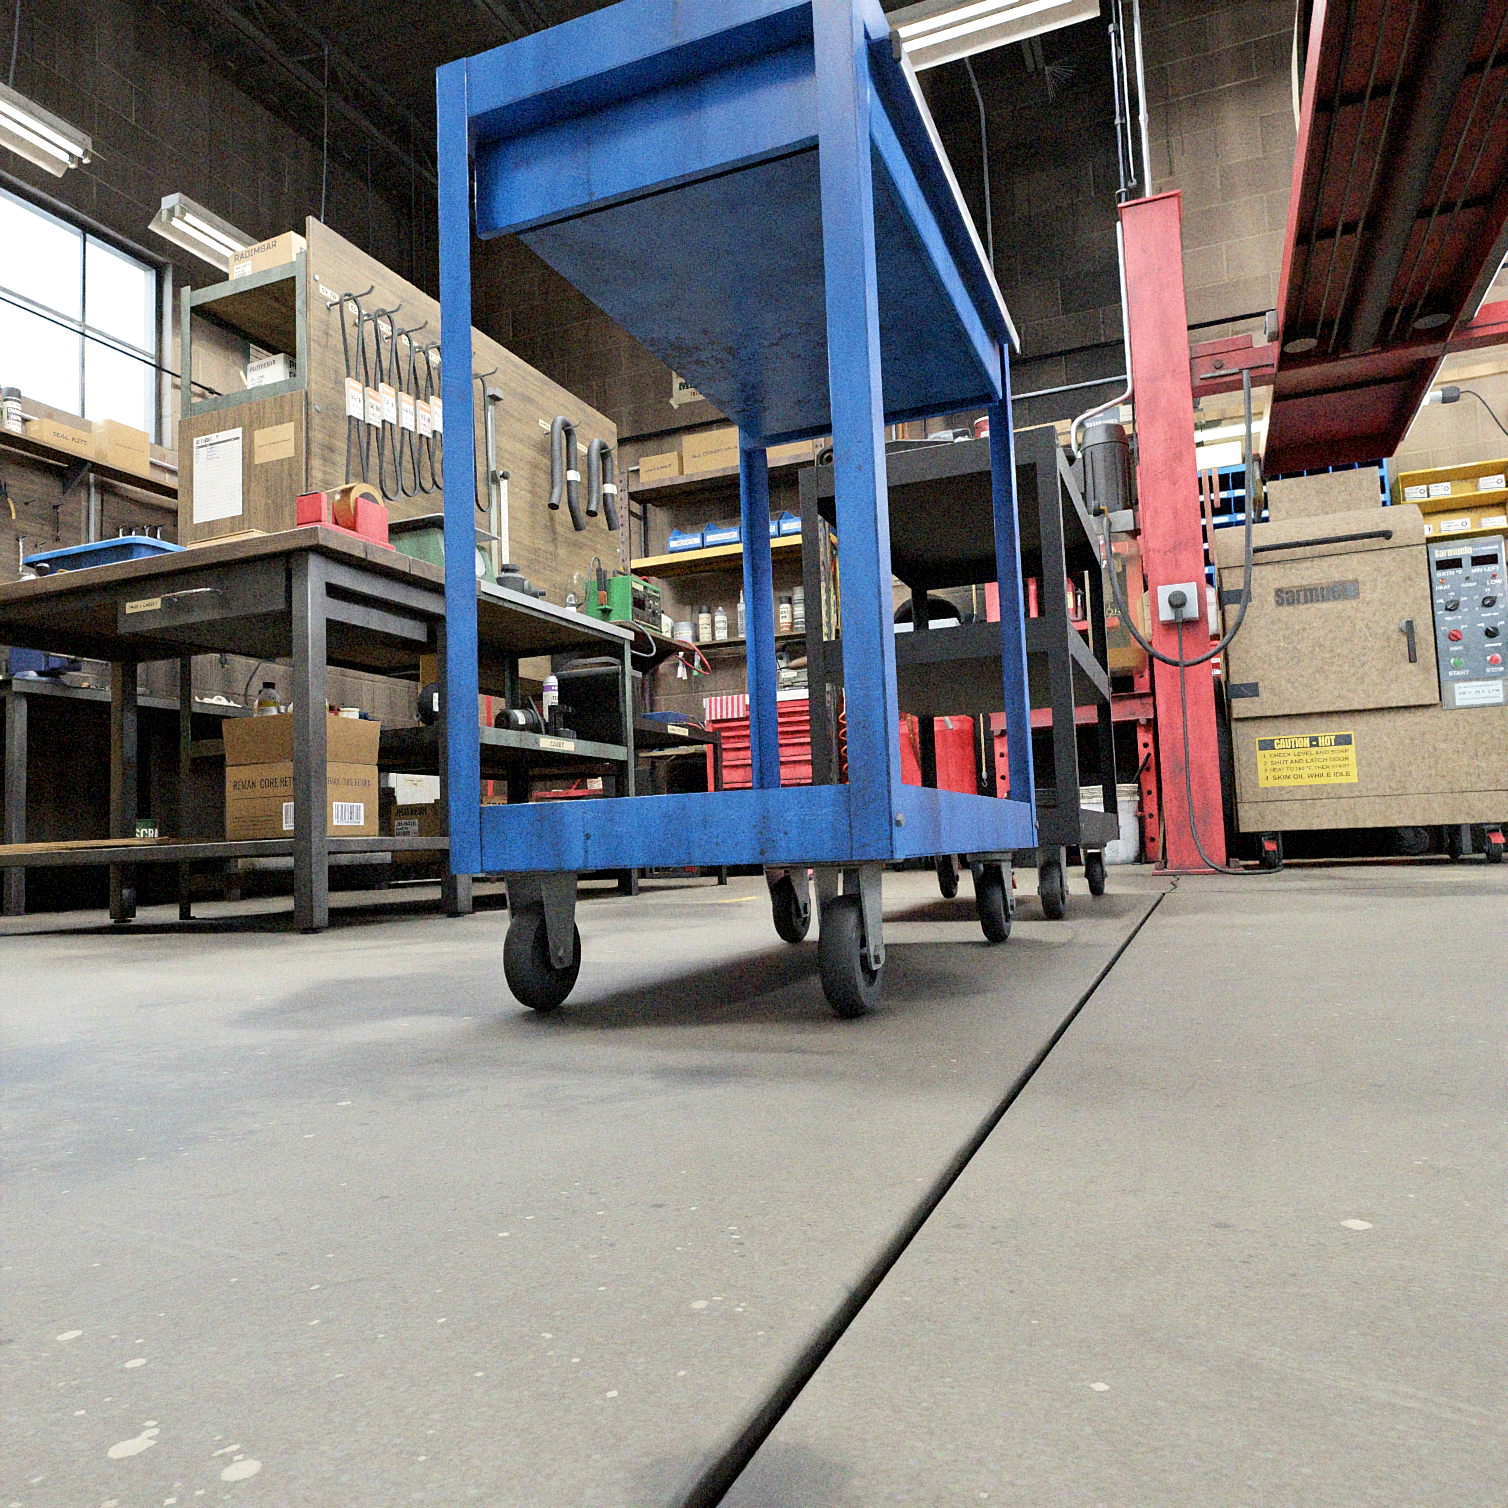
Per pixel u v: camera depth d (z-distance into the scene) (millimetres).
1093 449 3906
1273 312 3465
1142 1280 350
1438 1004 859
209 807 5803
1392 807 3690
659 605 4538
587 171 1050
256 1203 468
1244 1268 357
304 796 2350
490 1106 634
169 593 2546
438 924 2500
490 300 7373
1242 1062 673
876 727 867
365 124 6320
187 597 2524
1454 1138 494
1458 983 966
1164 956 1269
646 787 6157
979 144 6173
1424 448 5262
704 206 1075
